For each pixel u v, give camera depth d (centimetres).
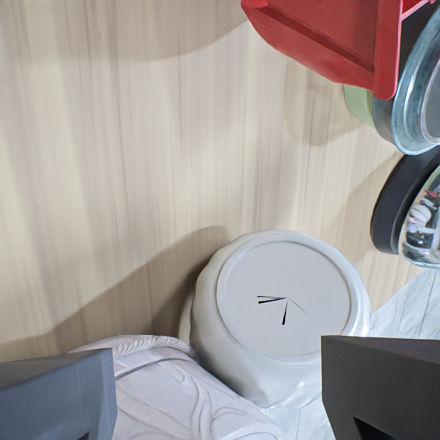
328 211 49.8
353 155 48.5
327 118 44.4
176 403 34.9
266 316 39.8
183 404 35.0
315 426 327.0
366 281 59.3
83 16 29.3
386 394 10.2
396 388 9.8
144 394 34.8
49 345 37.5
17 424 8.8
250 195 42.9
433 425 8.7
